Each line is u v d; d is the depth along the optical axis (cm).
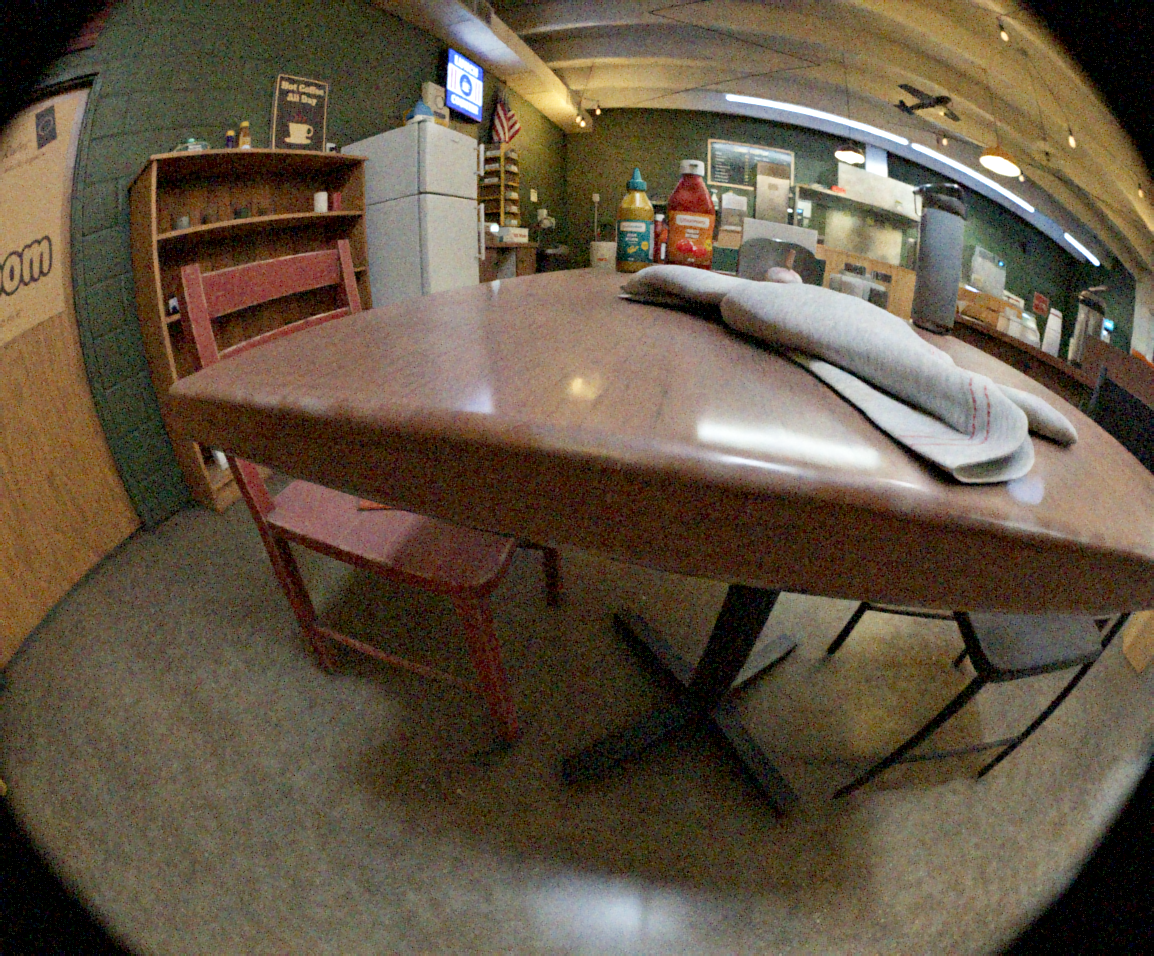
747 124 402.5
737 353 14.3
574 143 486.3
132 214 66.7
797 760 57.8
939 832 31.4
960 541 5.8
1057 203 155.7
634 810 53.9
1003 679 24.9
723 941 28.7
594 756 61.1
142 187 60.3
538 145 402.7
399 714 69.3
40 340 47.6
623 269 61.6
